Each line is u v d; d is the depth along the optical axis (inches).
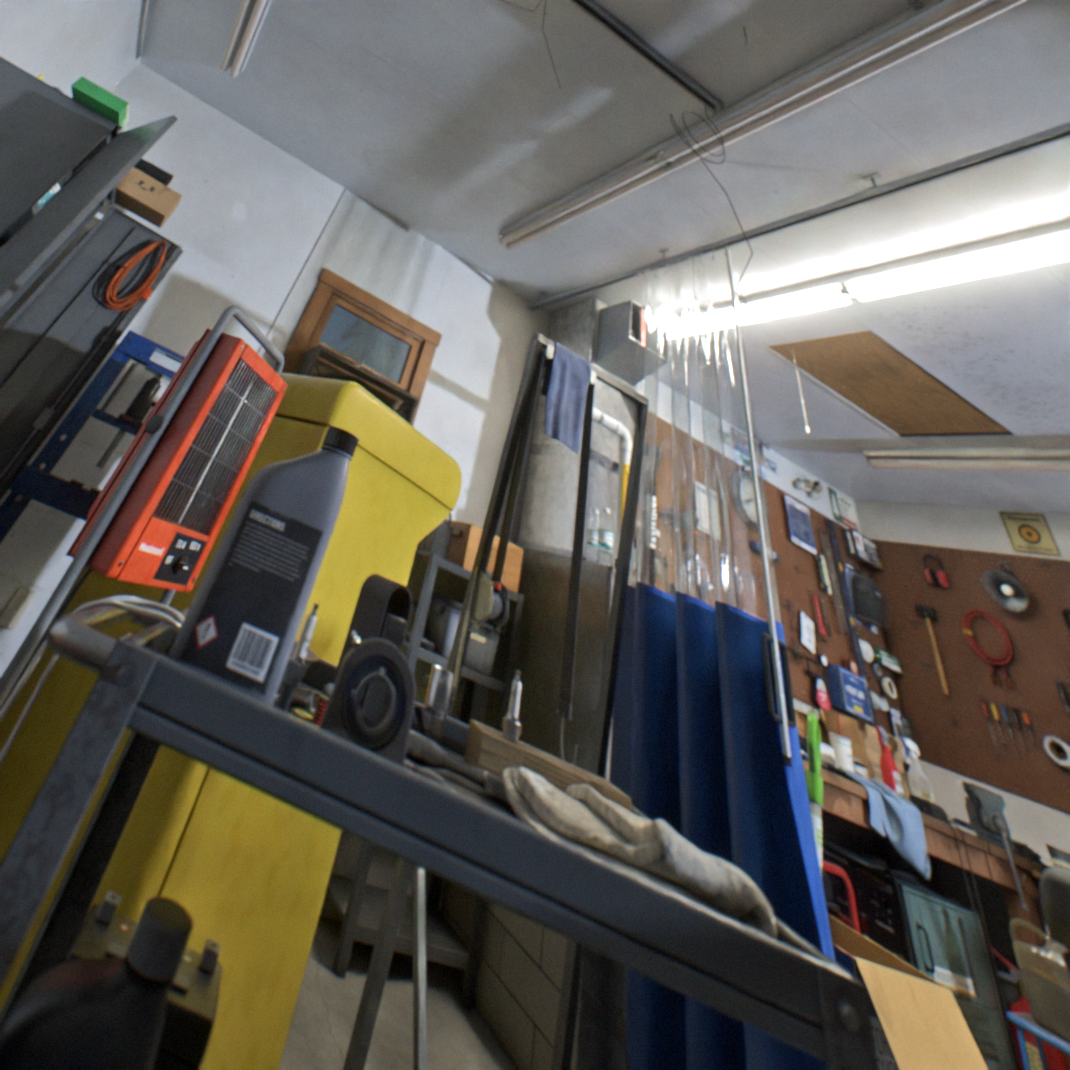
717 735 60.53
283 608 18.62
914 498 160.23
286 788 15.01
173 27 109.86
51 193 73.27
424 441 63.19
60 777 14.33
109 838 22.50
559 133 96.63
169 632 20.92
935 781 131.12
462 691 94.06
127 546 31.89
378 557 54.64
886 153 78.28
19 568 74.69
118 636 47.54
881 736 115.15
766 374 135.13
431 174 118.48
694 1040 46.85
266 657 17.75
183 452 35.74
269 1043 38.19
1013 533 142.97
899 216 85.84
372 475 56.33
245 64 109.80
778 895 49.70
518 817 20.12
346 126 115.61
